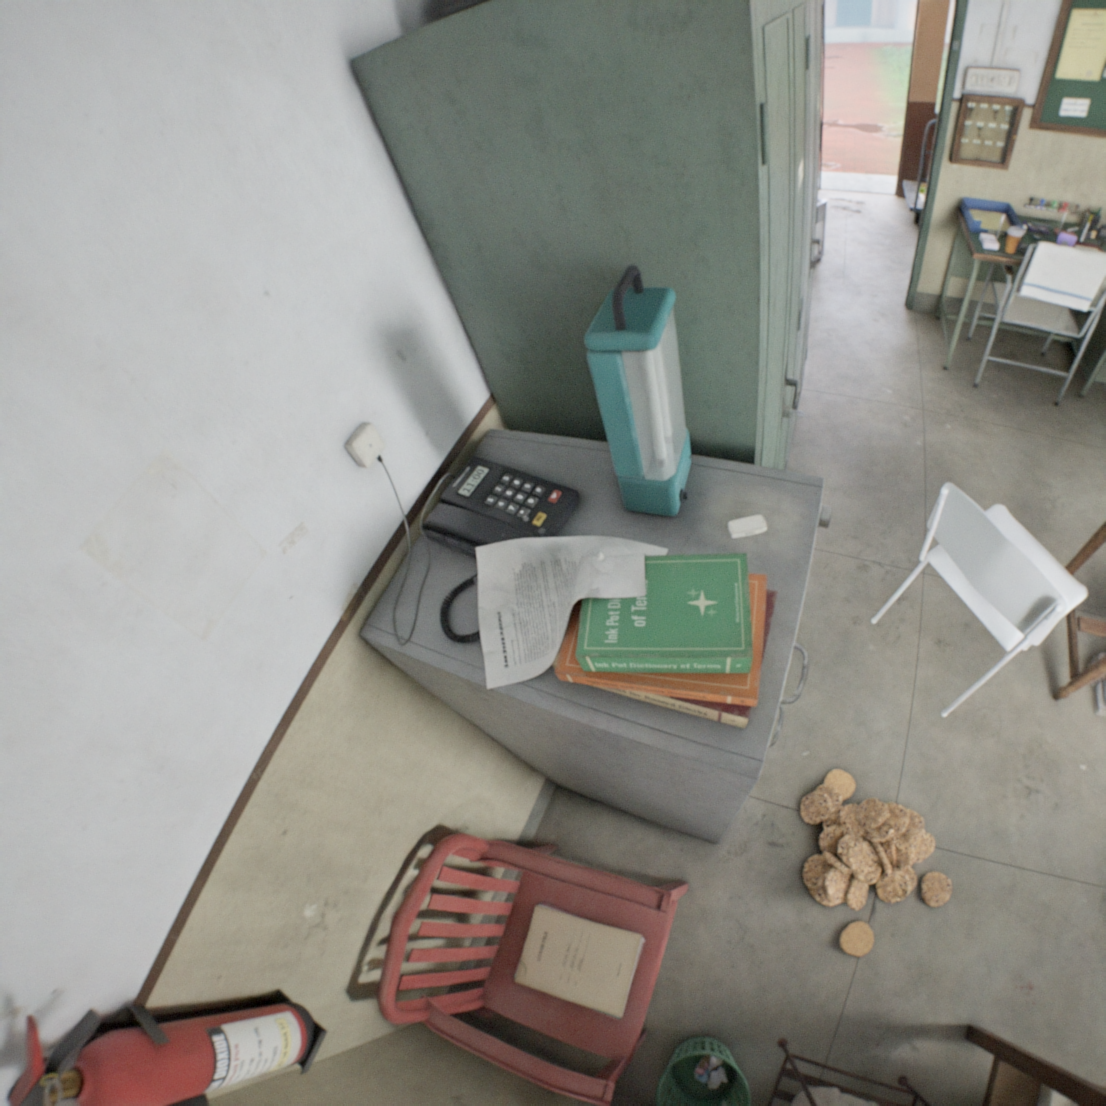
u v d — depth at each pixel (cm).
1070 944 106.8
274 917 70.4
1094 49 131.8
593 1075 125.0
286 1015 64.1
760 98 41.9
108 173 32.6
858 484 225.6
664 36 37.8
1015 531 146.1
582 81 44.4
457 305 80.9
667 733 59.6
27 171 27.0
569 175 55.0
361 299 65.0
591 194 56.3
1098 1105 54.6
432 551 84.8
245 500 57.1
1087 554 146.1
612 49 40.5
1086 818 124.8
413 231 69.4
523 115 49.9
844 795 155.5
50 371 34.0
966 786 145.3
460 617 76.0
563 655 61.4
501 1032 137.8
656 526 76.7
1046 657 158.6
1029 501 195.7
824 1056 112.9
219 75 37.3
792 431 216.7
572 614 64.3
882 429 240.2
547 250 65.9
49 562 37.4
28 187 27.5
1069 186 182.3
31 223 28.7
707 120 43.7
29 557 35.6
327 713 76.7
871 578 198.6
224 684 58.7
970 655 169.2
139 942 48.4
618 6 36.5
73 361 35.6
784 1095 101.9
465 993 109.1
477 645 72.7
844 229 369.5
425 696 100.4
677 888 125.7
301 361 59.4
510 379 91.9
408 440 81.3
